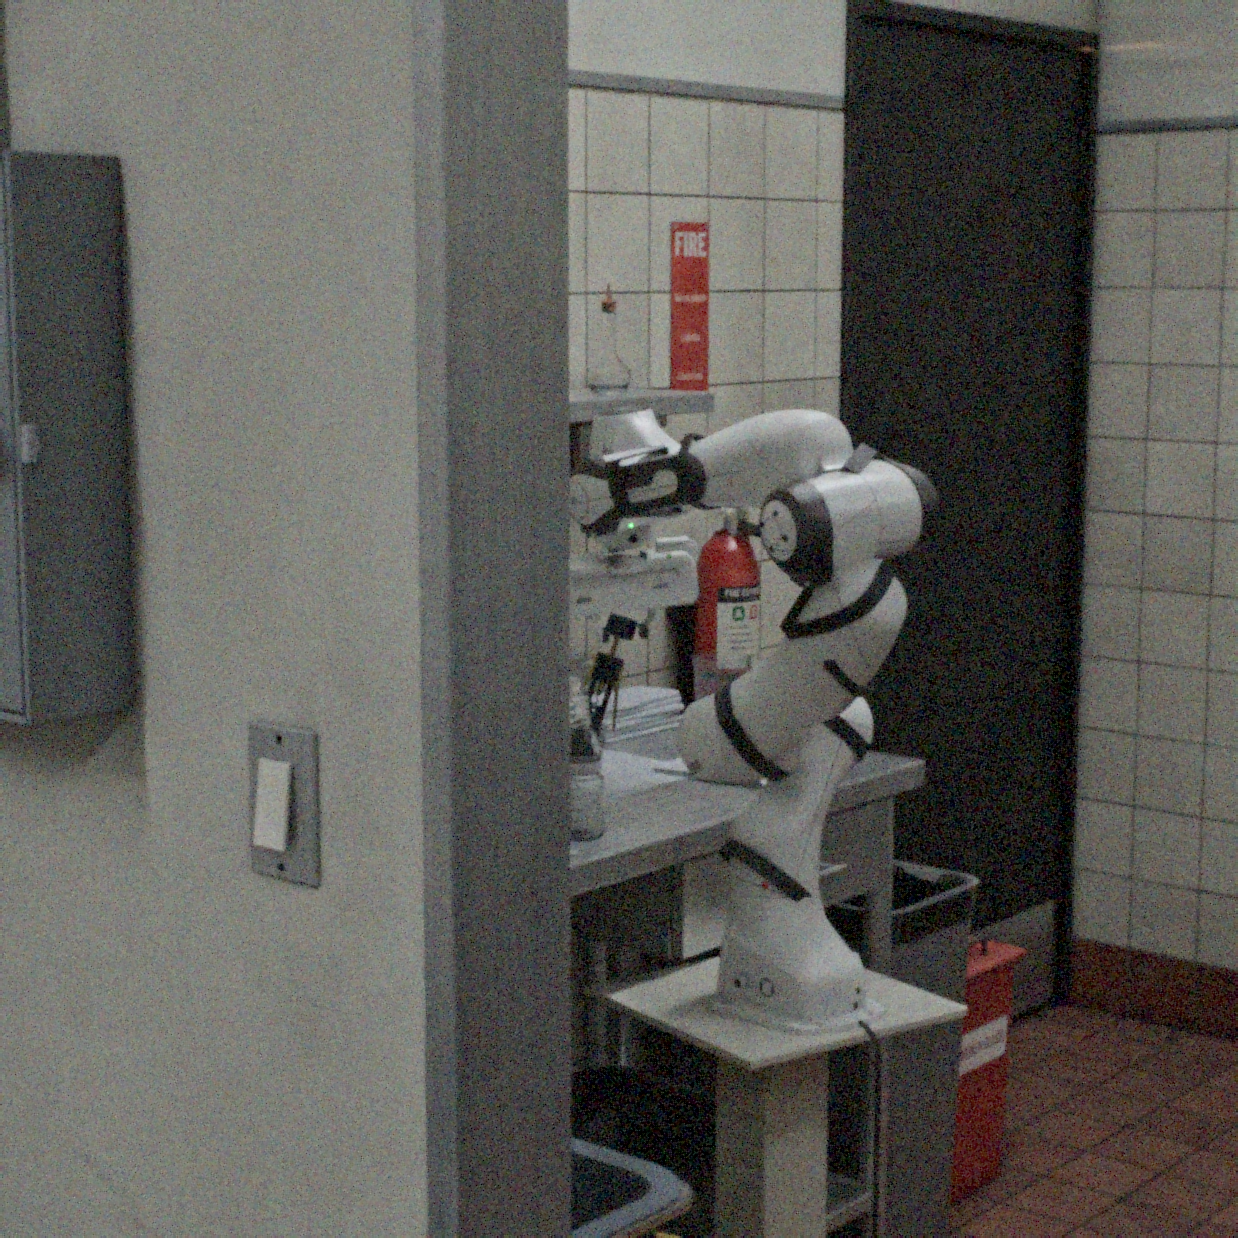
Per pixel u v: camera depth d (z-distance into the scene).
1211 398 4.657
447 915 1.581
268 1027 1.736
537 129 1.565
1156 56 4.649
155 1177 1.848
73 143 1.764
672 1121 3.520
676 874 2.959
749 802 3.089
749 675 2.742
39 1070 1.935
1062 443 4.813
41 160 1.677
